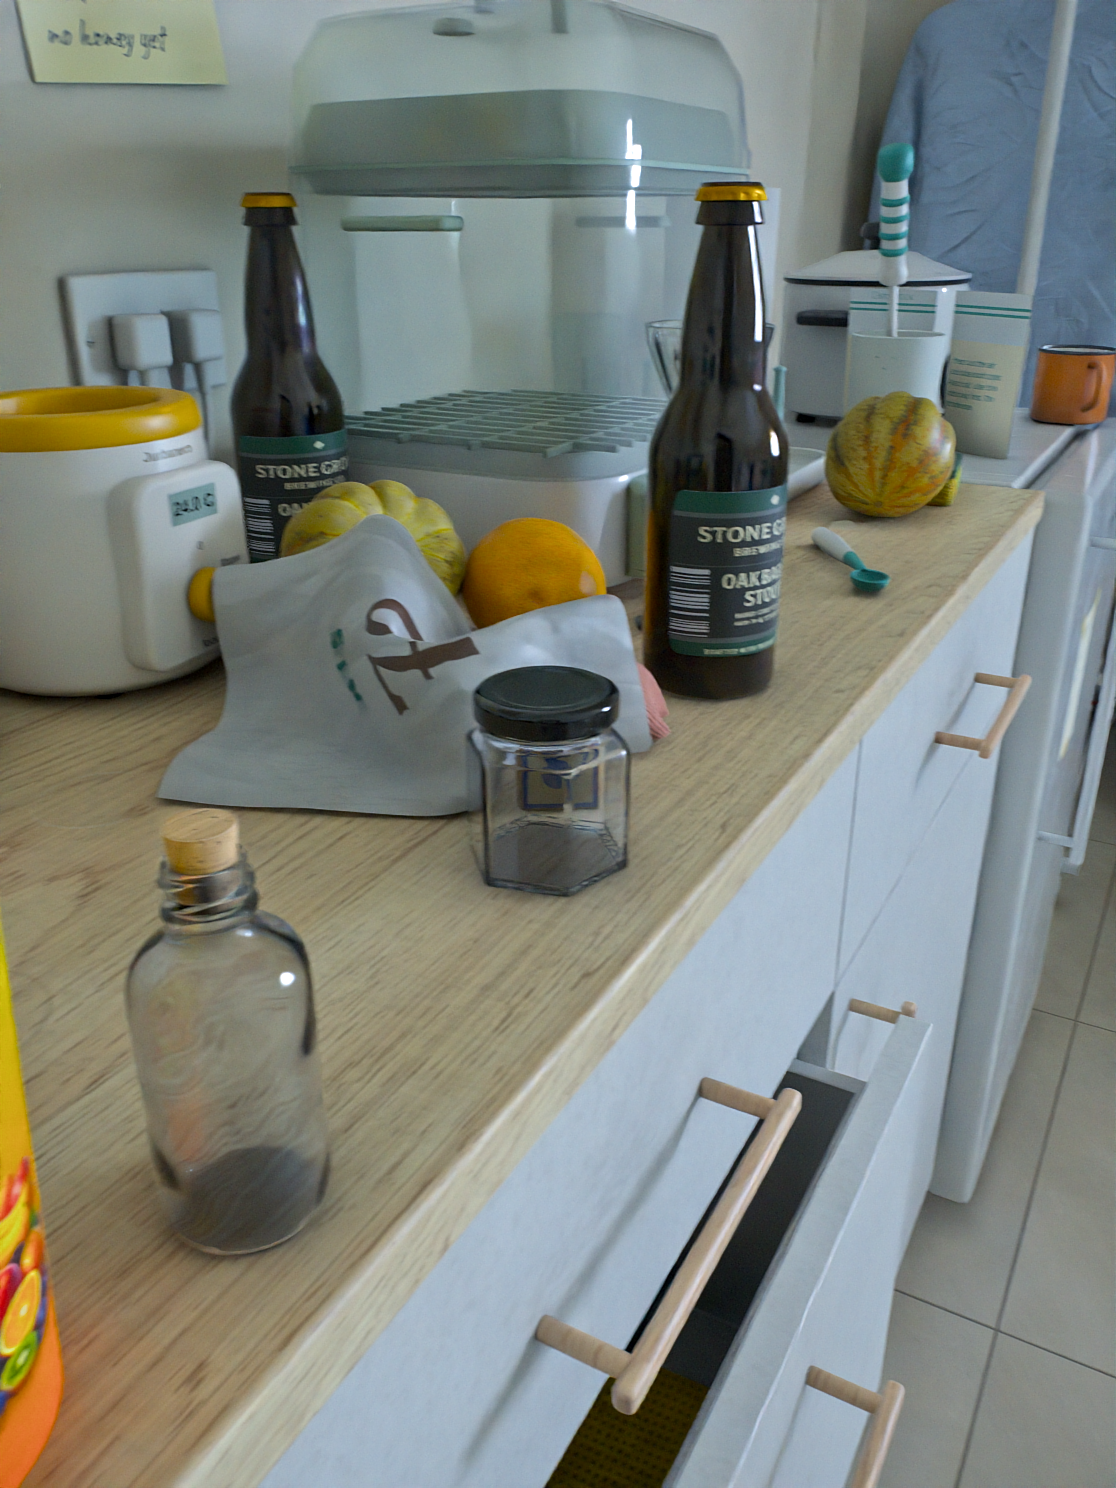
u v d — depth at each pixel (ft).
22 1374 0.710
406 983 1.203
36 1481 0.729
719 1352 2.424
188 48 2.405
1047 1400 3.848
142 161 2.373
